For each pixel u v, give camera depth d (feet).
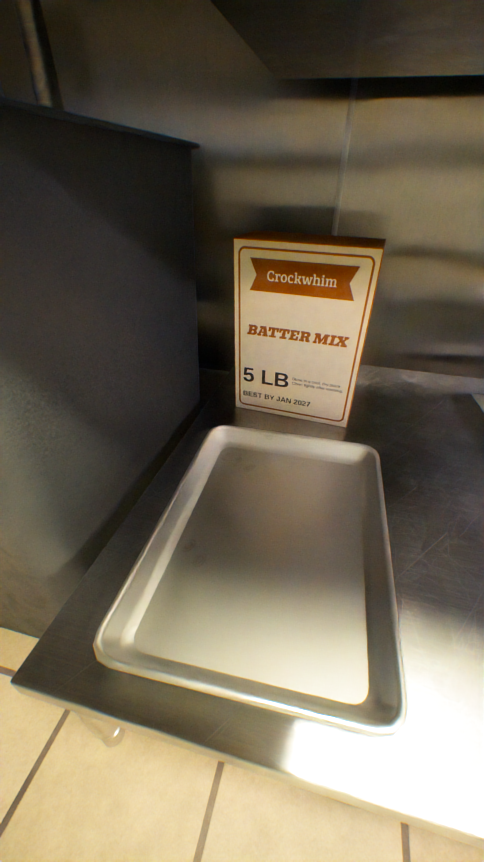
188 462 1.613
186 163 1.573
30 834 1.213
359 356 1.635
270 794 1.306
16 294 0.874
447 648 0.992
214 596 1.095
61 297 1.015
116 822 1.240
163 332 1.657
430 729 0.844
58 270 0.987
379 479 1.429
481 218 2.066
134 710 0.860
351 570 1.180
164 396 1.796
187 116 2.119
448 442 1.787
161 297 1.578
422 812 0.732
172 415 1.938
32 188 0.862
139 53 2.009
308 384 1.794
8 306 0.859
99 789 1.306
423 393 2.200
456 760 0.800
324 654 0.969
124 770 1.349
